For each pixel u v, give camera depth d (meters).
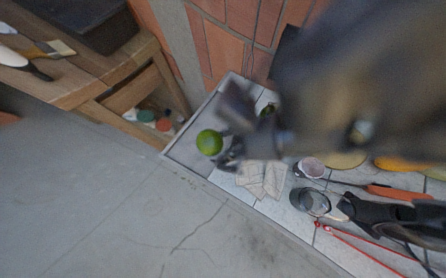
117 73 0.568
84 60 0.555
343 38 0.056
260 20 0.379
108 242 1.080
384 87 0.058
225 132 0.251
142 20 0.631
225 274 1.020
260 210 0.347
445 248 0.238
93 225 1.117
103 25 0.541
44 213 1.150
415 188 0.387
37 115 1.412
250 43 0.433
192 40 0.536
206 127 0.448
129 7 0.615
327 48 0.059
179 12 0.489
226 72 0.557
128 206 1.158
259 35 0.400
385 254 0.334
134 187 1.212
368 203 0.314
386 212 0.285
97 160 1.290
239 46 0.450
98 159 1.294
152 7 0.542
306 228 0.338
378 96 0.067
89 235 1.097
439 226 0.241
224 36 0.454
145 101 1.259
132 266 1.033
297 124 0.091
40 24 0.583
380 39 0.052
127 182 1.226
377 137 0.094
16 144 1.317
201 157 0.407
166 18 0.536
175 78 0.812
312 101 0.070
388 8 0.050
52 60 0.542
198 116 0.463
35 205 1.168
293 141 0.119
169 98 1.130
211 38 0.485
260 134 0.136
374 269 0.323
